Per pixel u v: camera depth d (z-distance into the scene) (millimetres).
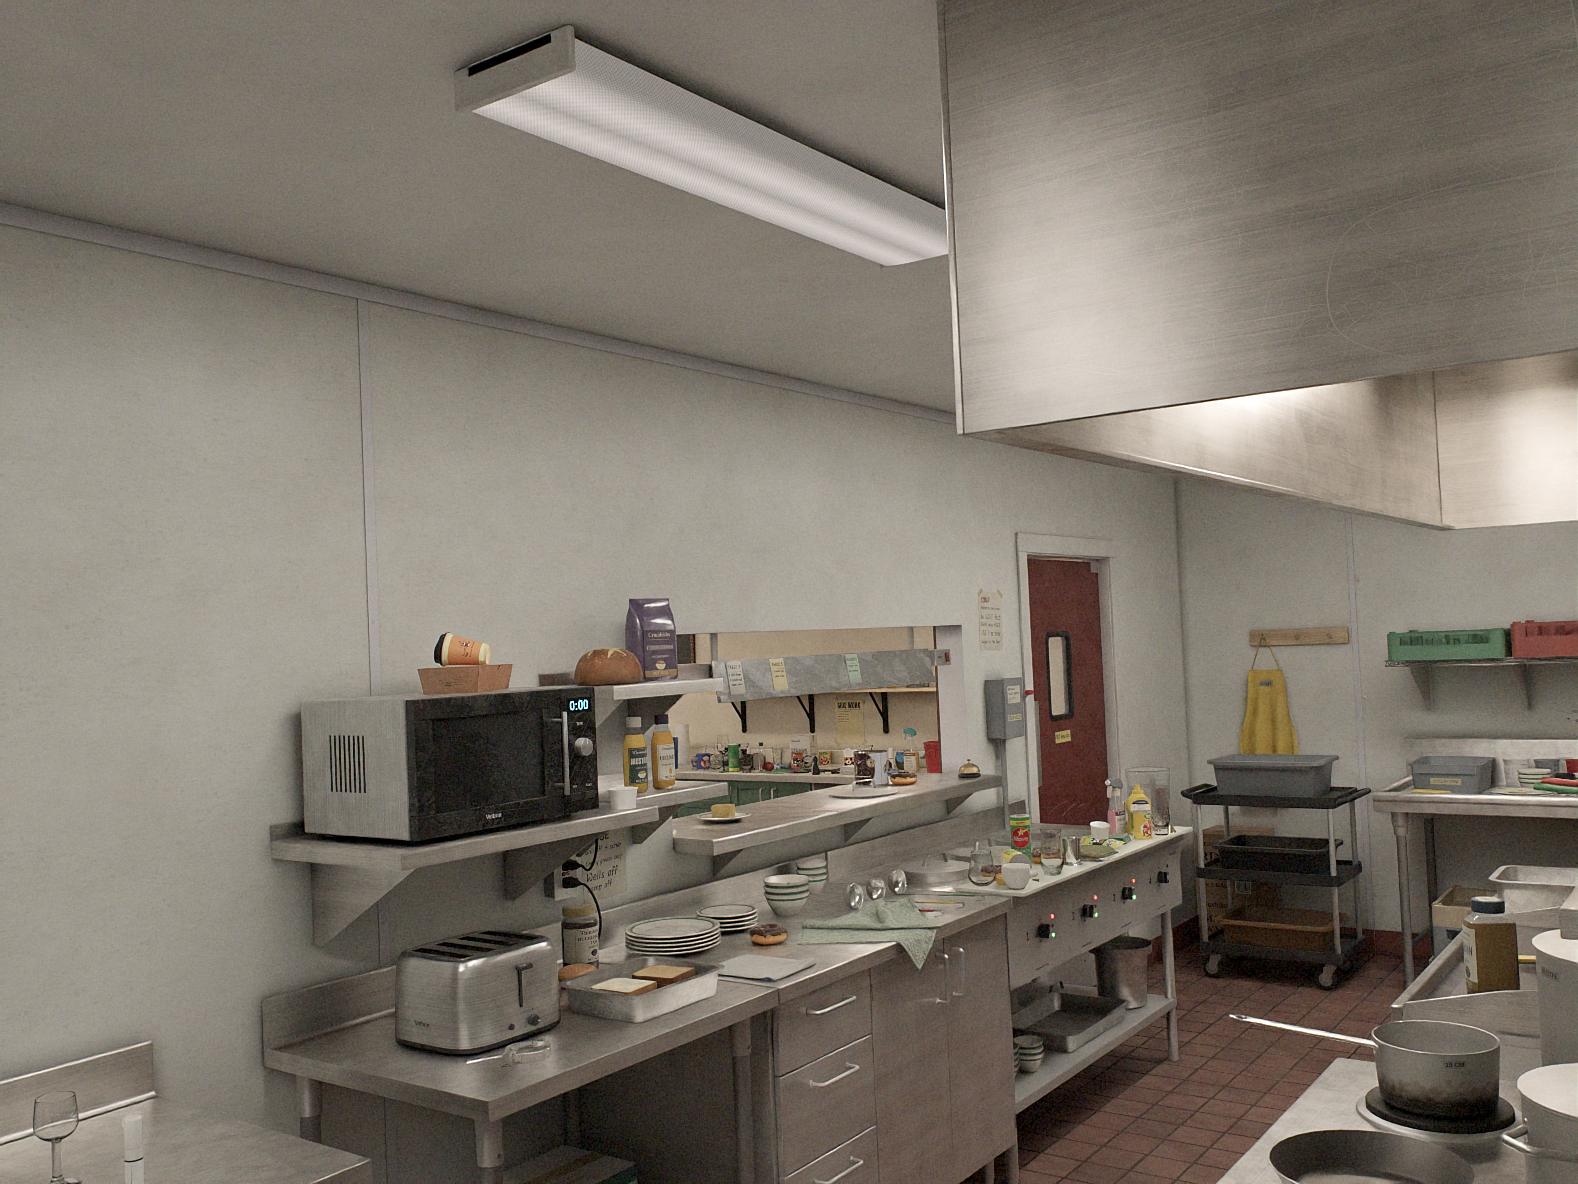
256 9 1852
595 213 2781
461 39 1969
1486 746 6581
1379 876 6912
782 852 4435
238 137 2298
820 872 4367
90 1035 2617
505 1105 2524
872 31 2001
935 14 1955
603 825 3152
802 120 2332
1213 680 7406
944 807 5298
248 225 2761
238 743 2899
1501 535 6588
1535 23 1437
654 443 4033
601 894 3752
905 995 3703
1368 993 6220
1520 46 1445
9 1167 2318
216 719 2861
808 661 4558
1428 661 6770
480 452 3487
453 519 3404
